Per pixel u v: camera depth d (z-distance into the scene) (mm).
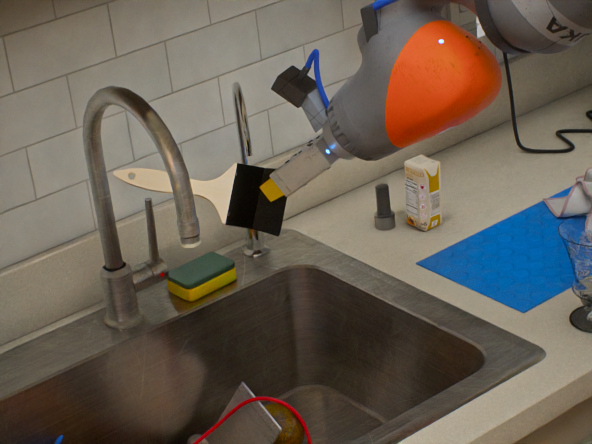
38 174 1923
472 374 1860
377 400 2044
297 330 2103
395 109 1679
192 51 2018
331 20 2157
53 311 1987
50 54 1880
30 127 1894
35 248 1954
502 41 1593
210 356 2022
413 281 1997
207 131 2076
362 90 1706
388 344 1983
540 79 2465
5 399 1836
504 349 1818
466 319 1890
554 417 1745
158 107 2011
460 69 1637
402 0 1681
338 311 2053
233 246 2142
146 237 2048
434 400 1734
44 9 1856
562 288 1937
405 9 1686
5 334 1950
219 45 2044
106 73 1942
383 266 2044
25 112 1883
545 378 1756
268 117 2138
